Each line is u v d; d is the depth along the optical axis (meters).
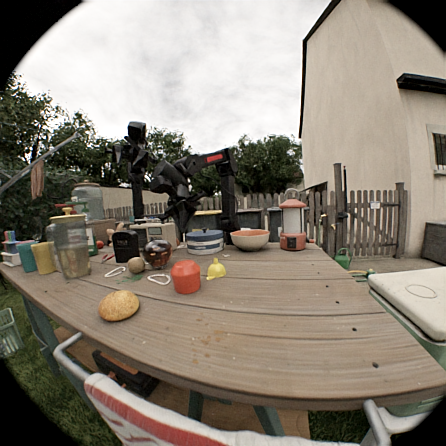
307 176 9.174
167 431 0.082
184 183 0.460
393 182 2.292
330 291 0.281
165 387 0.434
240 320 0.227
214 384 0.126
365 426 0.357
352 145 3.611
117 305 0.216
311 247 0.604
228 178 0.687
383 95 2.078
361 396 0.093
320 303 0.248
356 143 3.397
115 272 0.424
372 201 2.072
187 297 0.298
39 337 0.482
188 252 0.624
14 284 0.296
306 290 0.297
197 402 0.209
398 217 2.000
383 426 0.066
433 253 1.660
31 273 0.364
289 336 0.185
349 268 1.988
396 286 0.345
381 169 2.592
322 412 0.475
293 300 0.268
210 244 0.595
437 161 1.728
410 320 0.259
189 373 0.138
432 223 1.682
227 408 0.371
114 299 0.223
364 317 0.193
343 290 0.276
